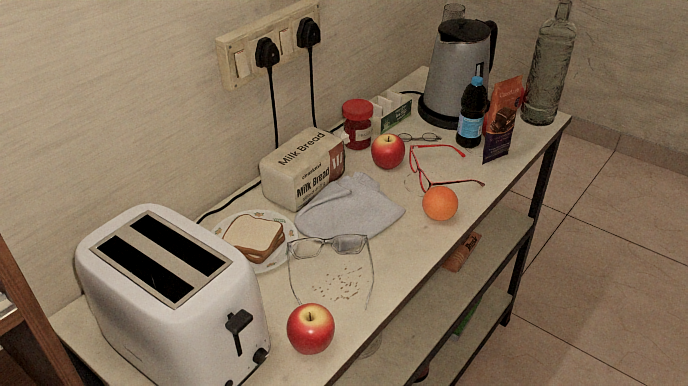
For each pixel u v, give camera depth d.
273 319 0.931
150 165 0.995
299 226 1.079
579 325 1.913
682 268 2.107
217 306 0.723
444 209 1.069
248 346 0.806
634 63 2.436
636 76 2.458
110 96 0.878
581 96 2.663
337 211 1.108
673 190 2.456
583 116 2.708
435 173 1.228
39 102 0.793
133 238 0.807
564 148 2.706
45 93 0.795
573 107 2.717
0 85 0.743
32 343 0.604
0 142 0.773
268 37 1.056
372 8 1.333
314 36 1.120
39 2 0.740
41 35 0.759
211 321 0.719
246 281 0.757
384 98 1.354
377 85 1.490
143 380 0.846
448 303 1.396
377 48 1.419
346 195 1.136
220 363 0.764
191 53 0.968
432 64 1.327
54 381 0.659
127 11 0.843
